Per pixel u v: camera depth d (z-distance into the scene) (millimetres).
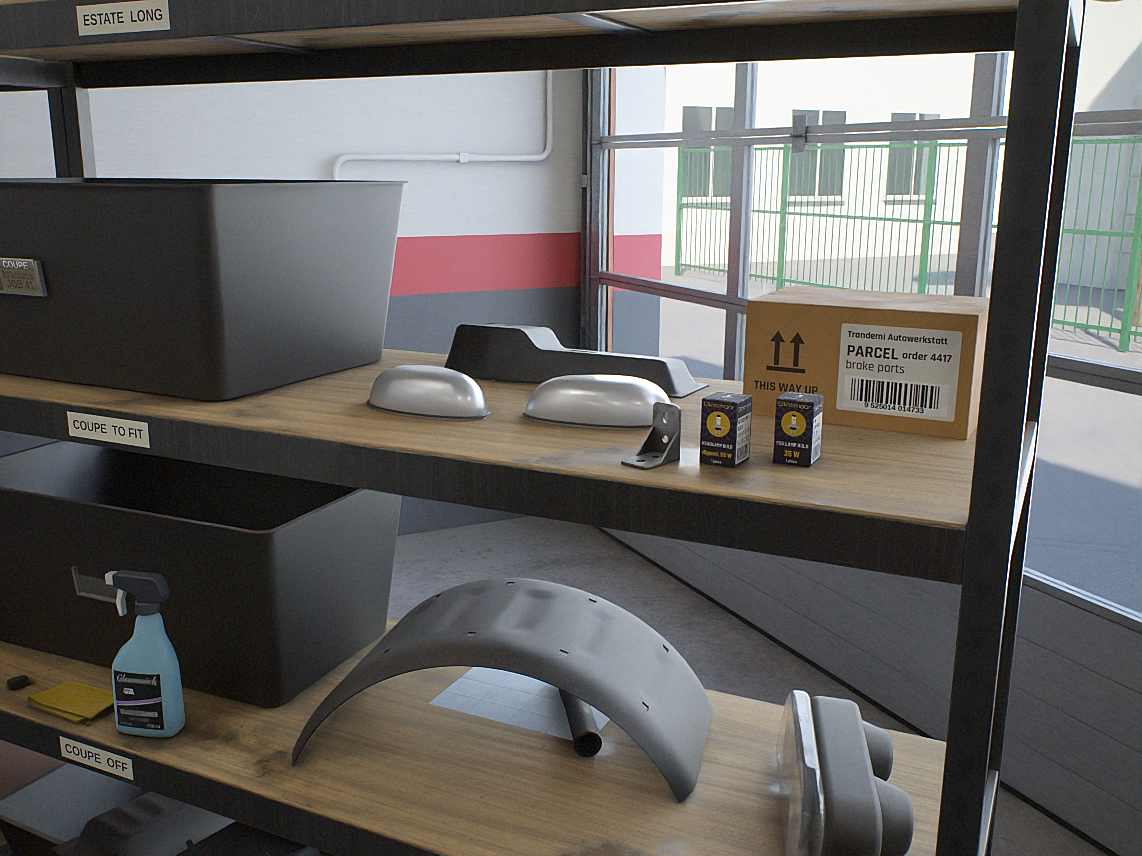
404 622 1788
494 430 1391
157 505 2294
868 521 1069
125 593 1673
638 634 1722
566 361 1681
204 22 1301
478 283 4616
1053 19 904
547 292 4769
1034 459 1519
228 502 2213
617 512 1192
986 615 1034
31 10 1423
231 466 1437
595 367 1660
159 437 1486
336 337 1752
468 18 1146
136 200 1486
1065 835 2608
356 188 1713
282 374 1652
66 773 2313
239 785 1568
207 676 1819
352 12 1207
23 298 1664
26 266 1620
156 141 3941
